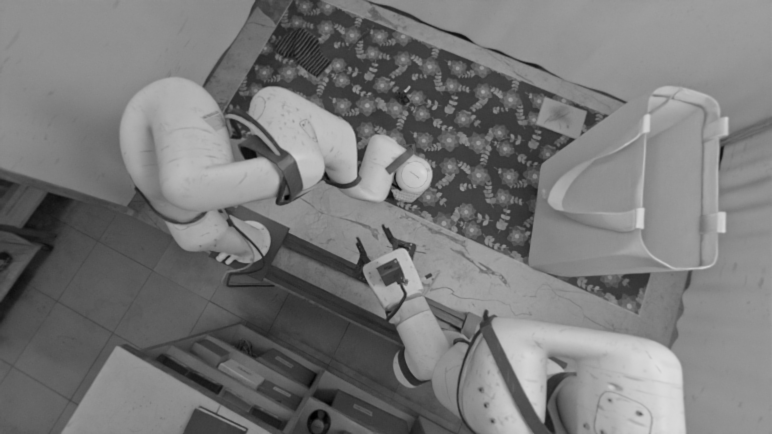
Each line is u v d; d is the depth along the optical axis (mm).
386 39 1076
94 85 738
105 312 1743
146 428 838
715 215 547
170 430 838
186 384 863
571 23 890
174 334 1723
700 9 729
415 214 955
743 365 709
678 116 656
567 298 909
